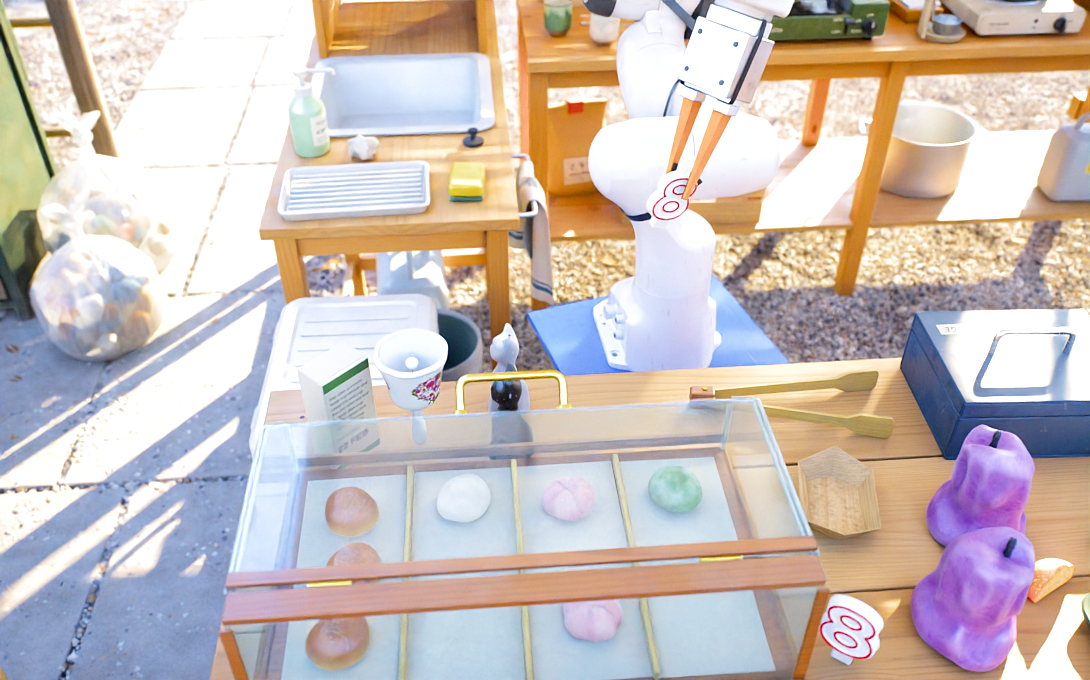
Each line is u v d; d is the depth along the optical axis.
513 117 3.679
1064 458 1.056
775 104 3.788
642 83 1.338
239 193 3.230
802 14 2.273
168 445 2.291
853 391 1.143
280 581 0.728
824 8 2.304
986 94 3.857
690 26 1.421
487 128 1.992
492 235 1.746
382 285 2.333
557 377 0.933
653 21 1.407
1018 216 2.653
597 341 1.518
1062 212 2.668
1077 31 2.342
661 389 1.146
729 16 0.989
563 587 0.725
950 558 0.833
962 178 2.820
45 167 2.846
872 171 2.518
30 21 2.807
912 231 3.038
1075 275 2.852
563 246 2.987
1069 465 1.048
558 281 2.824
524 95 2.804
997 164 2.887
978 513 0.926
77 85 2.911
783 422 1.101
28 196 2.729
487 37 2.402
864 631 0.819
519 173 1.944
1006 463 0.894
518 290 2.793
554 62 2.235
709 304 1.435
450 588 0.725
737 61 0.994
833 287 2.797
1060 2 2.363
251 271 2.865
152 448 2.284
